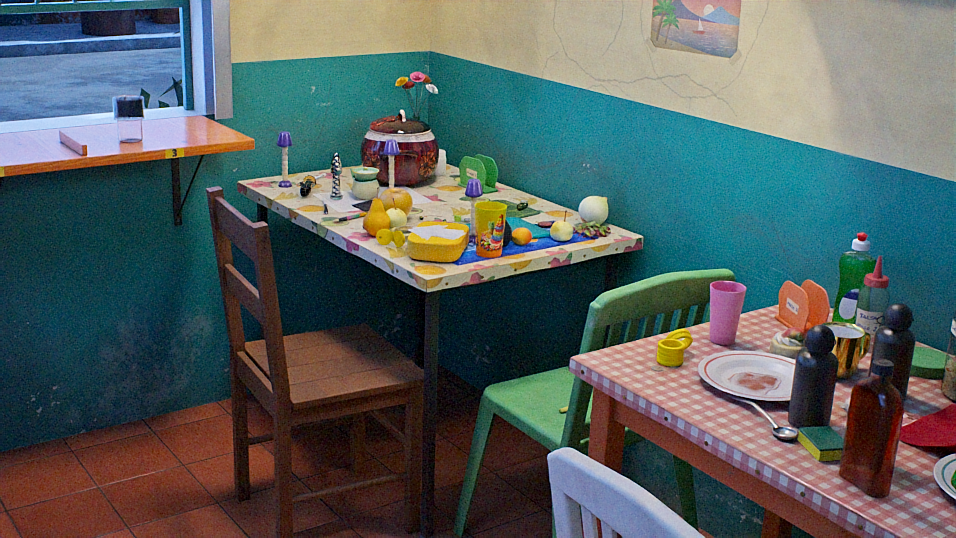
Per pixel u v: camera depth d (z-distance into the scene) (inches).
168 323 139.83
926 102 91.57
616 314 96.02
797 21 100.84
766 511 107.78
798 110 102.31
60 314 131.60
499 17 136.70
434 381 111.86
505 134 139.40
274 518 120.61
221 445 135.65
